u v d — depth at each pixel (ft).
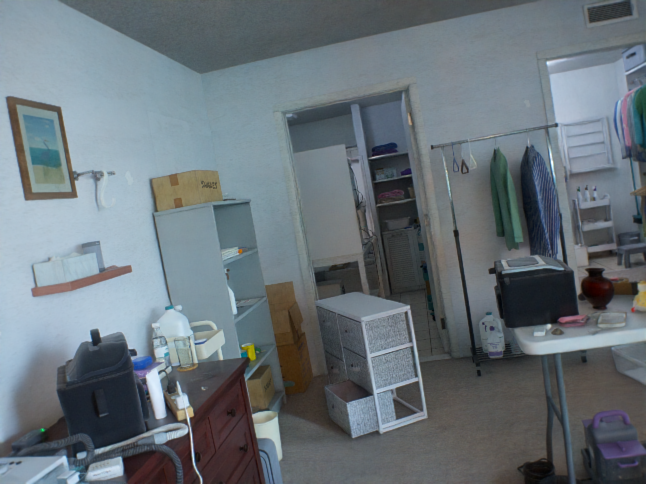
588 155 23.291
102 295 8.140
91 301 7.844
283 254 13.928
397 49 12.999
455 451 8.824
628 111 17.838
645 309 6.219
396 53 13.012
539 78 12.565
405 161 23.750
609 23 12.157
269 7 10.065
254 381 11.444
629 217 23.297
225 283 9.933
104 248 8.393
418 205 15.706
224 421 6.884
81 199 7.996
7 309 6.206
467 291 13.304
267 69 13.528
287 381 12.740
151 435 5.077
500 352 11.929
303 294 13.949
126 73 9.949
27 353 6.406
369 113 23.785
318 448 9.836
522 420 9.473
